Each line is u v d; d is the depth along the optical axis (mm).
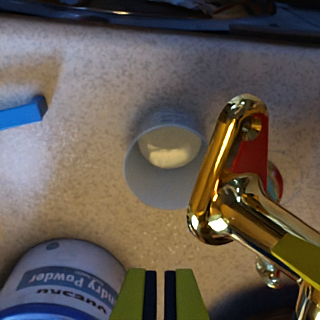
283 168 405
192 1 612
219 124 214
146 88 385
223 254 433
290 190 411
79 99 389
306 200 414
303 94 383
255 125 220
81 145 402
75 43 375
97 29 377
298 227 201
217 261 436
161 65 379
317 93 383
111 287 394
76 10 594
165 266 439
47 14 605
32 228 430
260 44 379
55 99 390
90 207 421
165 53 375
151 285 92
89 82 385
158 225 425
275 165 404
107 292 384
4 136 402
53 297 346
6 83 387
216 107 389
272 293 446
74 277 379
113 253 436
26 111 368
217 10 625
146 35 376
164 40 375
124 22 595
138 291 89
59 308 336
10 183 416
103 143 401
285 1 1223
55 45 376
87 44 375
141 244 432
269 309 451
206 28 623
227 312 454
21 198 420
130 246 433
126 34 376
